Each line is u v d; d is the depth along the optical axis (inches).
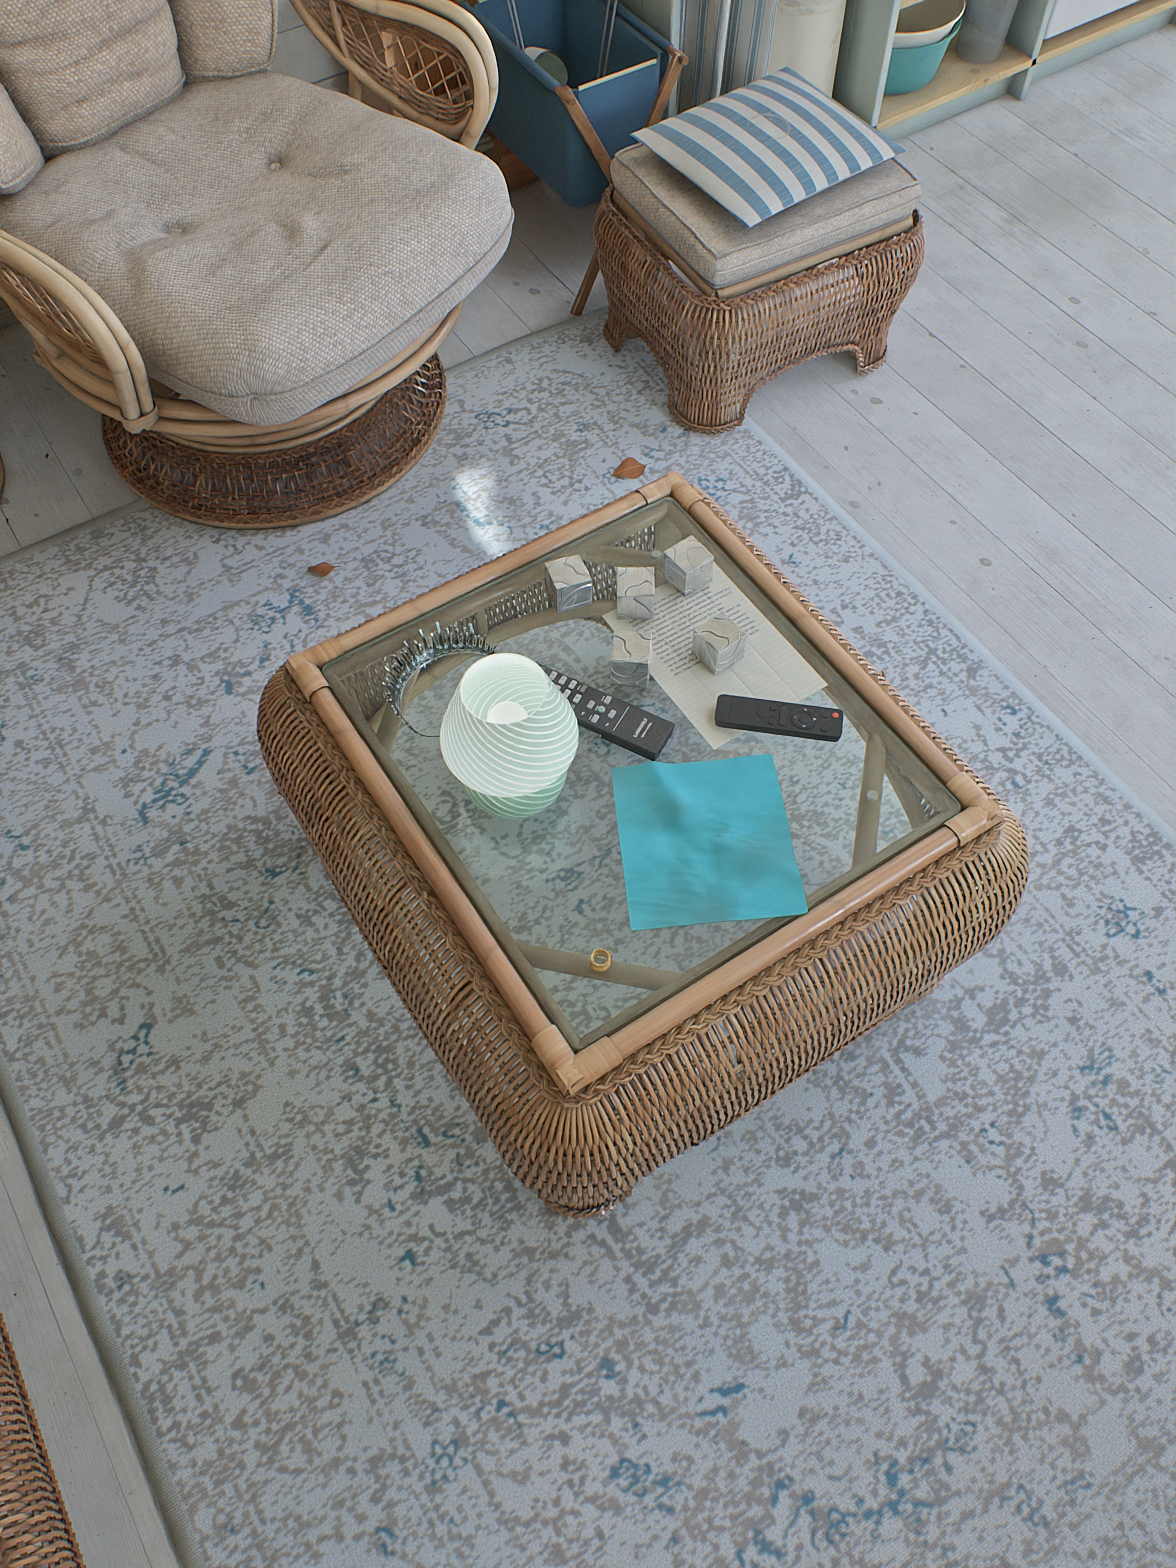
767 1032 52.31
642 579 60.21
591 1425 57.17
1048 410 92.33
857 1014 55.52
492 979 51.50
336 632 81.70
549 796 54.04
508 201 77.73
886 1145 63.73
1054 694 78.77
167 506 86.28
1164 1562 54.23
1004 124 111.65
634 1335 59.14
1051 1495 55.56
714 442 90.63
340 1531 55.10
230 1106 65.14
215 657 80.71
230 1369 58.56
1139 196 105.85
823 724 56.99
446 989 53.06
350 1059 66.41
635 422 91.80
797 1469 56.17
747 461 89.58
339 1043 66.88
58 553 85.56
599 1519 55.23
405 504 87.68
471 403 93.05
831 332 97.21
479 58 77.99
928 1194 62.43
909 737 57.23
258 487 88.68
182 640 81.47
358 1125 64.54
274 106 81.07
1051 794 74.64
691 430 91.31
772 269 82.23
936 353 95.79
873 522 86.64
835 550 85.02
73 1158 63.81
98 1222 62.13
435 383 91.62
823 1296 59.97
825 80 102.14
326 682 59.19
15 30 72.82
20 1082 65.94
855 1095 65.11
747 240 79.81
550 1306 59.85
